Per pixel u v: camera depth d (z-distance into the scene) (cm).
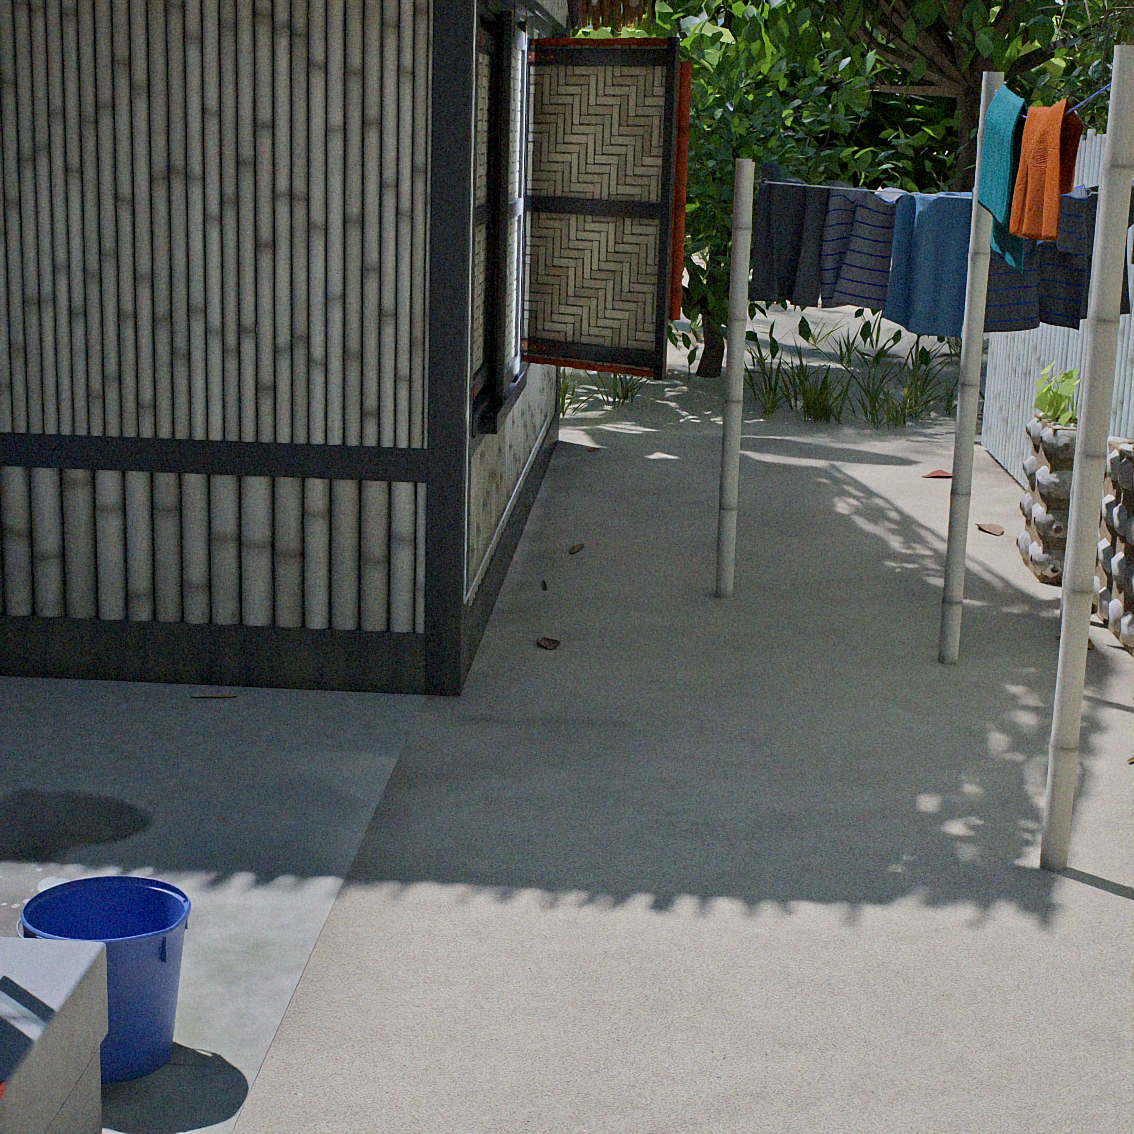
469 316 488.1
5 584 510.5
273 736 471.0
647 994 336.5
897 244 654.1
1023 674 546.4
